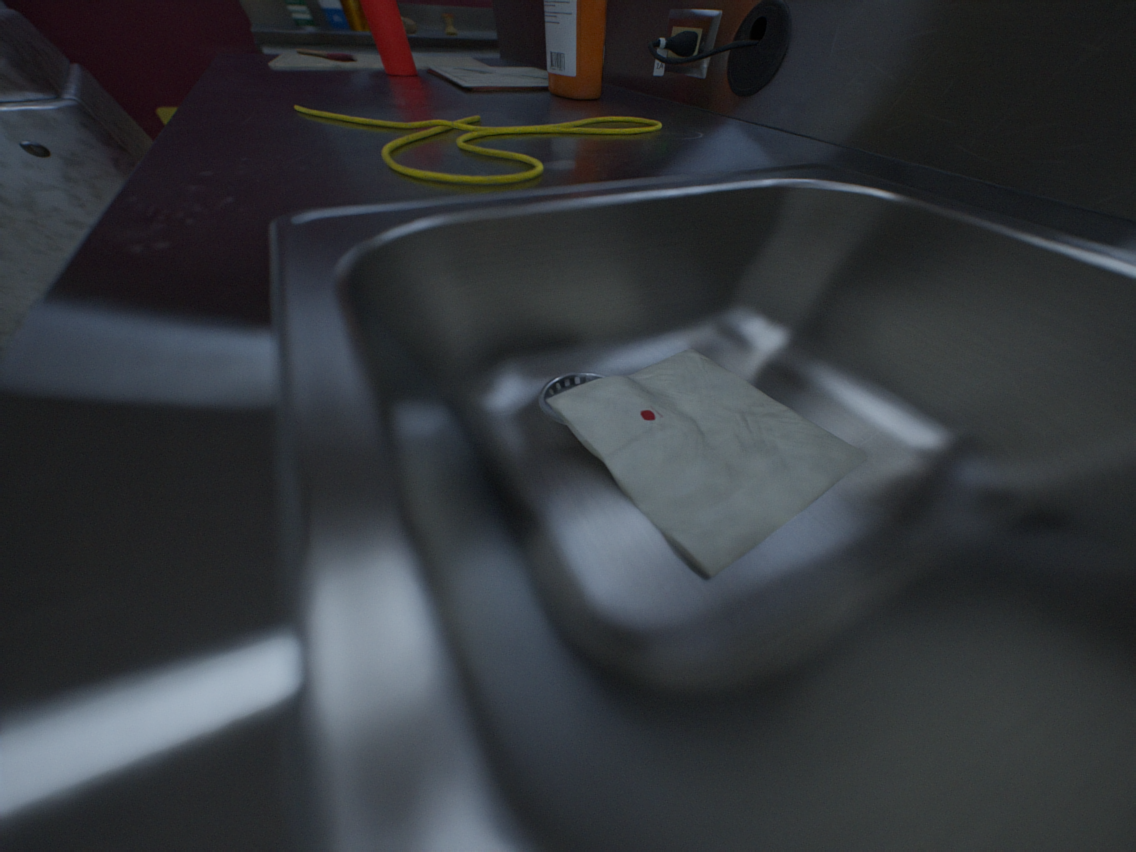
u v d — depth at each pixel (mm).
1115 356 223
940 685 127
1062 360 243
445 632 75
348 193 240
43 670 67
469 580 100
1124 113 247
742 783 107
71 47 1543
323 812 55
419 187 254
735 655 199
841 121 385
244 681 67
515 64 859
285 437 103
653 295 354
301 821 55
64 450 99
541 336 340
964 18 287
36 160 553
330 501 90
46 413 108
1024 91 278
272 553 83
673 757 116
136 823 55
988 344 271
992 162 308
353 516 88
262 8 1631
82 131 563
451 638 75
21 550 81
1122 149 254
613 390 323
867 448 326
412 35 1528
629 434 299
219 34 1658
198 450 101
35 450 99
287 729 63
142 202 217
